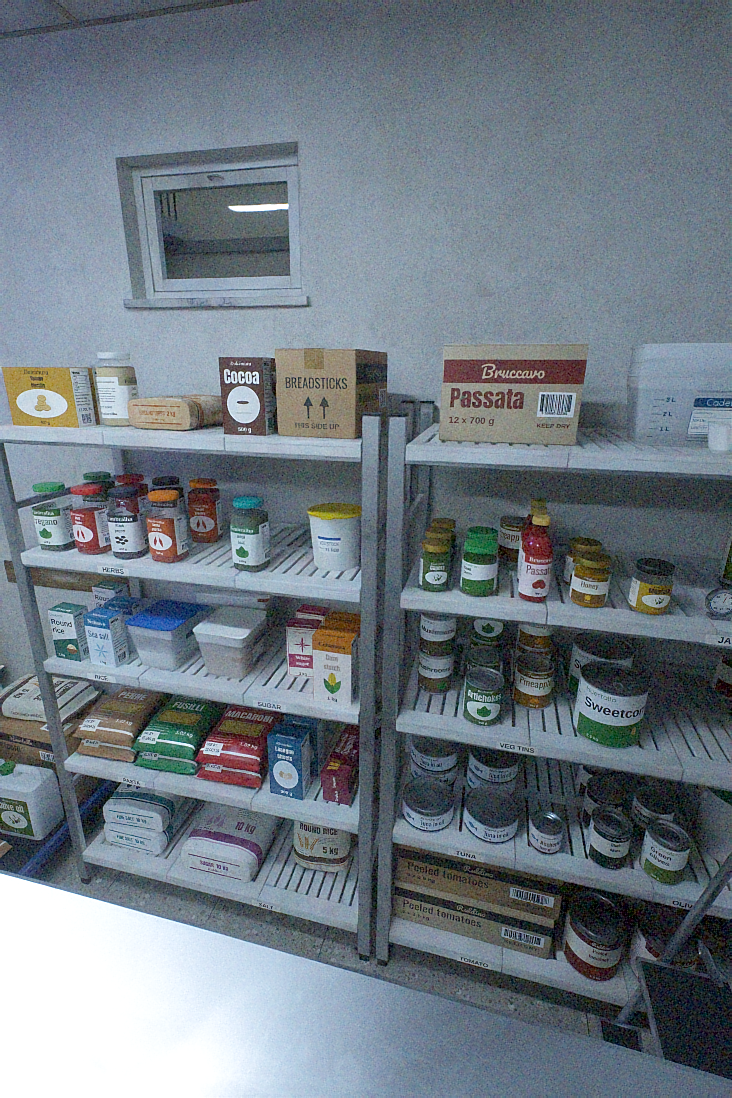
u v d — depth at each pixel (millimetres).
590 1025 1558
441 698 1481
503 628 1541
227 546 1605
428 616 1448
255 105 1488
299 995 70
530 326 1486
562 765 1771
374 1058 64
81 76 1579
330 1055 64
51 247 1766
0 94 1654
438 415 1622
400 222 1487
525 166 1376
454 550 1468
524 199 1399
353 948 1750
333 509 1429
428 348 1570
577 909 1564
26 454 2052
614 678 1317
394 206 1478
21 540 1536
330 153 1478
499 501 1657
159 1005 69
